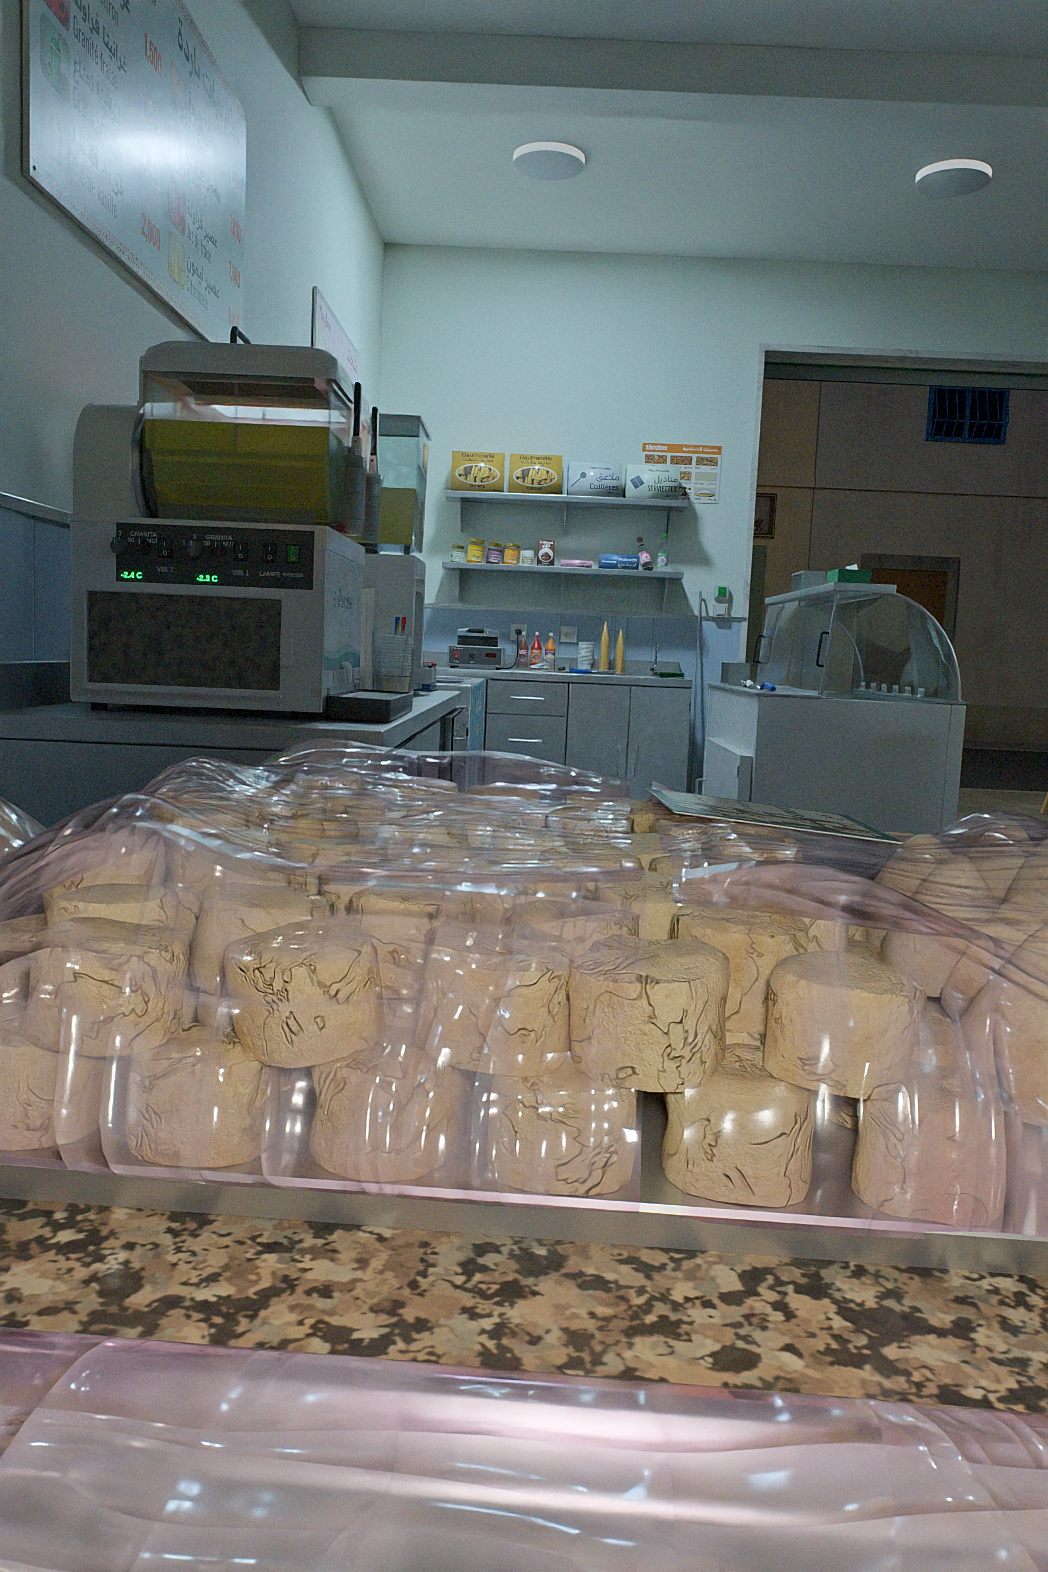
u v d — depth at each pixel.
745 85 3.958
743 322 6.085
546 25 3.878
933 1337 0.231
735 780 4.335
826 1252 0.258
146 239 2.542
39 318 2.074
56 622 2.204
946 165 4.777
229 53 3.157
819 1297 0.244
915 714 4.205
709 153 4.808
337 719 2.094
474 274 6.071
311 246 4.299
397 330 6.105
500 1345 0.222
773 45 3.941
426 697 3.127
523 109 4.141
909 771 4.228
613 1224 0.259
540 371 6.121
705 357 6.106
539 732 5.707
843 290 6.063
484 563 6.015
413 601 3.148
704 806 0.542
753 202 5.303
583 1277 0.248
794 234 5.678
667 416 6.140
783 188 5.131
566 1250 0.259
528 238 5.896
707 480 6.171
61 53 2.077
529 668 6.022
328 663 2.073
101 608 2.006
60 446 2.187
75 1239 0.254
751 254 5.985
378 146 4.882
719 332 6.092
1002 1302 0.245
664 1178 0.290
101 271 2.345
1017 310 6.066
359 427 2.071
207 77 2.920
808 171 4.941
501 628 6.269
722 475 6.171
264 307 3.653
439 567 6.237
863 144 4.662
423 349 6.114
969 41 3.862
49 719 1.875
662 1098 0.339
